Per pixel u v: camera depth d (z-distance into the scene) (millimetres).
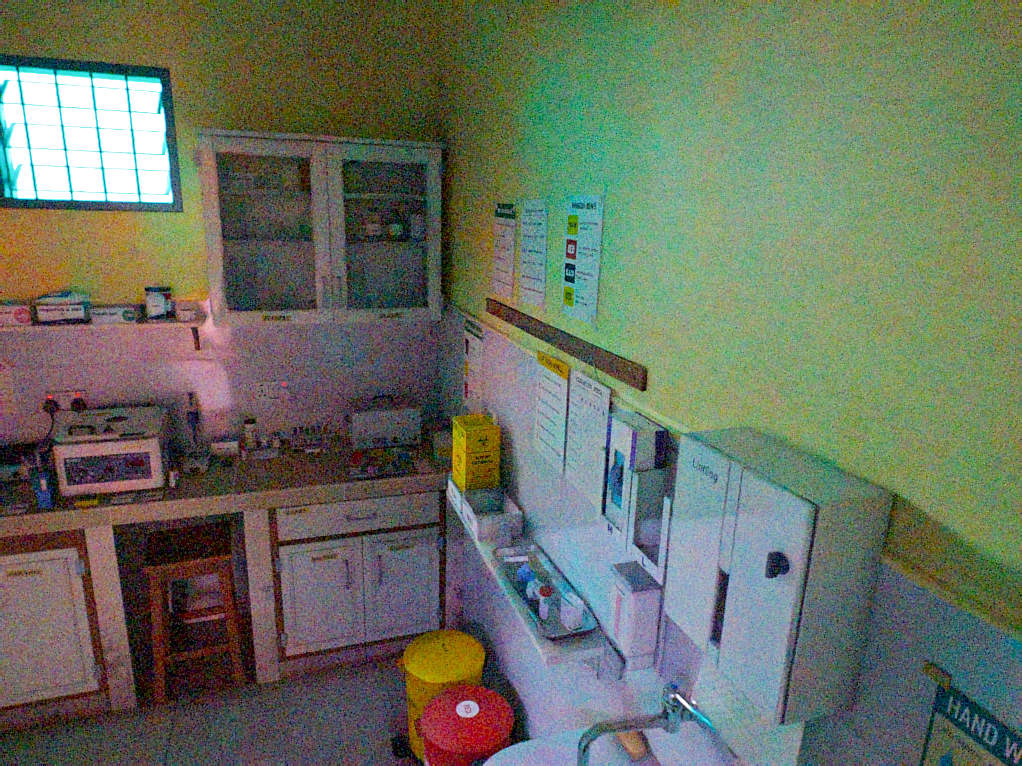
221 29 2571
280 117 2713
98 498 2350
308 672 2804
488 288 2368
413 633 2918
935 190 742
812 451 939
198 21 2541
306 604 2717
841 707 873
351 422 2886
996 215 680
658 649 1335
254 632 2675
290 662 2765
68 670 2474
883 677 834
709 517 947
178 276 2741
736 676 909
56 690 2479
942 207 735
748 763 986
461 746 1947
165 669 2809
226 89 2627
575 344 1651
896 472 810
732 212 1076
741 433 1009
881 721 841
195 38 2551
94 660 2499
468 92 2462
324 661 2815
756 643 865
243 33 2598
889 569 816
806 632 813
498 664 2484
